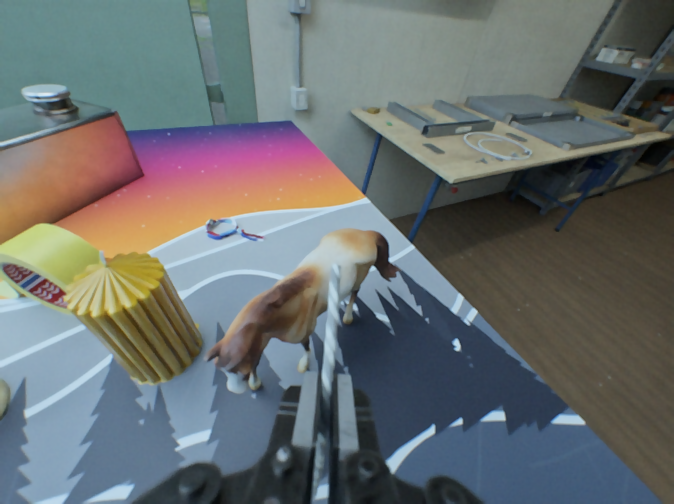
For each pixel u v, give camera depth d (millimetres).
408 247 431
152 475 207
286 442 77
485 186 2342
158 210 437
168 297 223
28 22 767
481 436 248
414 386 275
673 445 1090
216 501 57
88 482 201
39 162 357
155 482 205
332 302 105
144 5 808
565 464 239
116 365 262
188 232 407
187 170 535
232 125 724
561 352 1350
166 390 250
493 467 232
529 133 1283
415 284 376
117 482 203
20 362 256
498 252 1873
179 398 247
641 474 1007
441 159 971
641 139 1411
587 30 1694
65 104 396
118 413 234
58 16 775
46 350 266
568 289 1677
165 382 255
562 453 245
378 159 1607
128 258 208
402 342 309
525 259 1847
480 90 1617
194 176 522
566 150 1170
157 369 239
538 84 1811
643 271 1878
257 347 154
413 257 416
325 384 100
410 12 1160
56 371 253
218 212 449
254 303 155
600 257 1945
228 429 233
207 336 292
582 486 229
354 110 1292
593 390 1224
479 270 1723
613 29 1793
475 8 1278
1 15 745
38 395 238
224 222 432
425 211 1134
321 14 1023
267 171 564
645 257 1999
